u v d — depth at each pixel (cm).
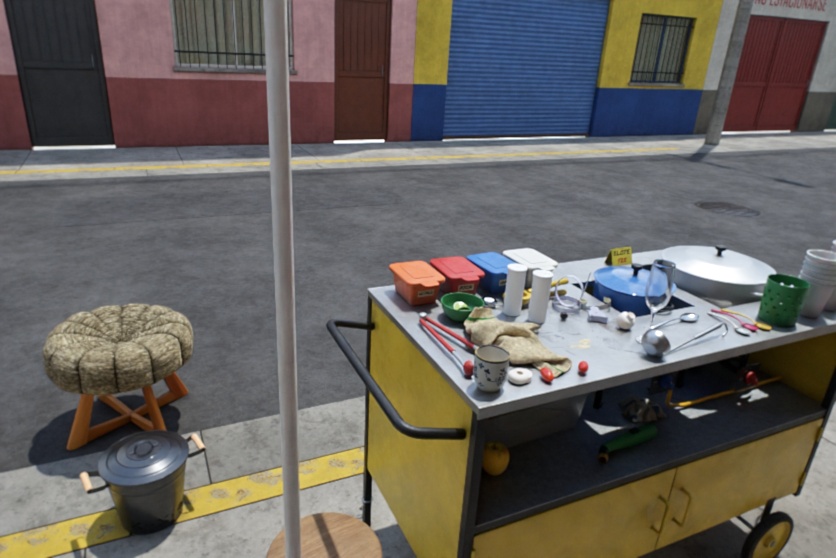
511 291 158.4
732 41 1043.8
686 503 170.3
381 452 180.4
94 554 189.6
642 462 157.9
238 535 199.5
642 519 163.2
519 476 150.2
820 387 189.5
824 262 163.5
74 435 233.7
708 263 185.8
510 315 160.8
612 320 162.0
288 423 83.8
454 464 134.6
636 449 162.9
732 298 180.3
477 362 123.3
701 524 178.8
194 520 204.5
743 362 204.8
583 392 132.1
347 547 145.2
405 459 162.5
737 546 206.8
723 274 181.0
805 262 169.0
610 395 187.4
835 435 271.0
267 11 63.7
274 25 64.1
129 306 255.1
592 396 186.4
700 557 201.4
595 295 178.9
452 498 137.7
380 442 180.1
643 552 170.2
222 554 192.0
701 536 210.1
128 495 187.9
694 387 194.7
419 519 158.2
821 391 189.4
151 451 195.7
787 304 161.4
